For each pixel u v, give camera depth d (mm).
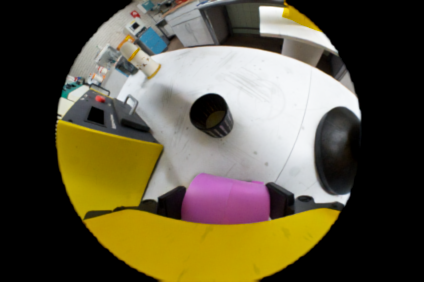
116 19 721
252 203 60
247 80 142
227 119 100
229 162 127
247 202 61
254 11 612
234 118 137
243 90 141
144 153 137
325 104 83
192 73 196
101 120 90
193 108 115
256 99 130
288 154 99
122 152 103
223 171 127
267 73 130
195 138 155
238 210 58
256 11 599
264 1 266
